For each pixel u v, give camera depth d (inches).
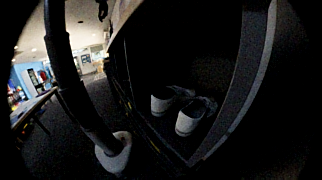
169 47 12.58
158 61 12.41
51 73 116.32
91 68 219.56
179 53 14.68
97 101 62.35
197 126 8.98
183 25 5.25
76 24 49.38
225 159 8.29
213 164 11.59
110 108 54.61
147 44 9.95
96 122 13.79
